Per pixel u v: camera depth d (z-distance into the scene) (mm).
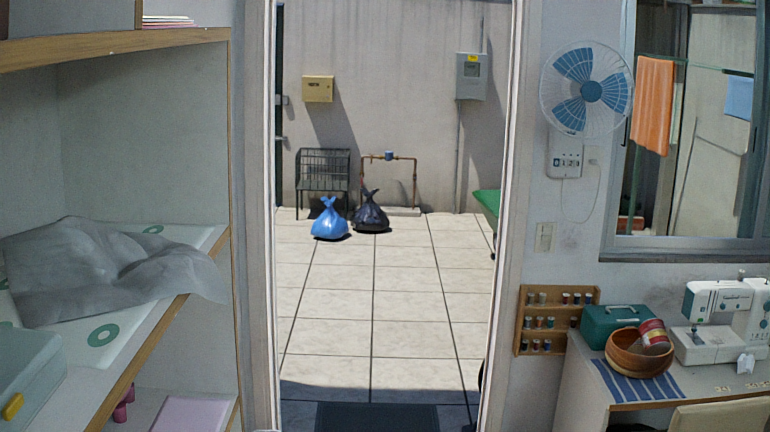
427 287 4813
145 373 1057
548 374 2570
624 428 2574
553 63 2023
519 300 2456
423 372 3608
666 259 2421
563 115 2023
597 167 2323
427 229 6186
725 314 2504
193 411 1004
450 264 5296
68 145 948
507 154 2416
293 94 6421
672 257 2424
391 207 6694
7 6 448
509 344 2516
